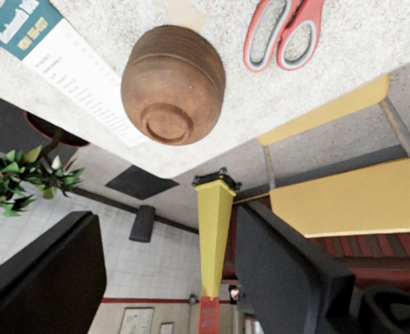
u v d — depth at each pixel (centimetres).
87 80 25.3
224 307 361.7
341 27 18.3
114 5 18.2
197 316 311.3
